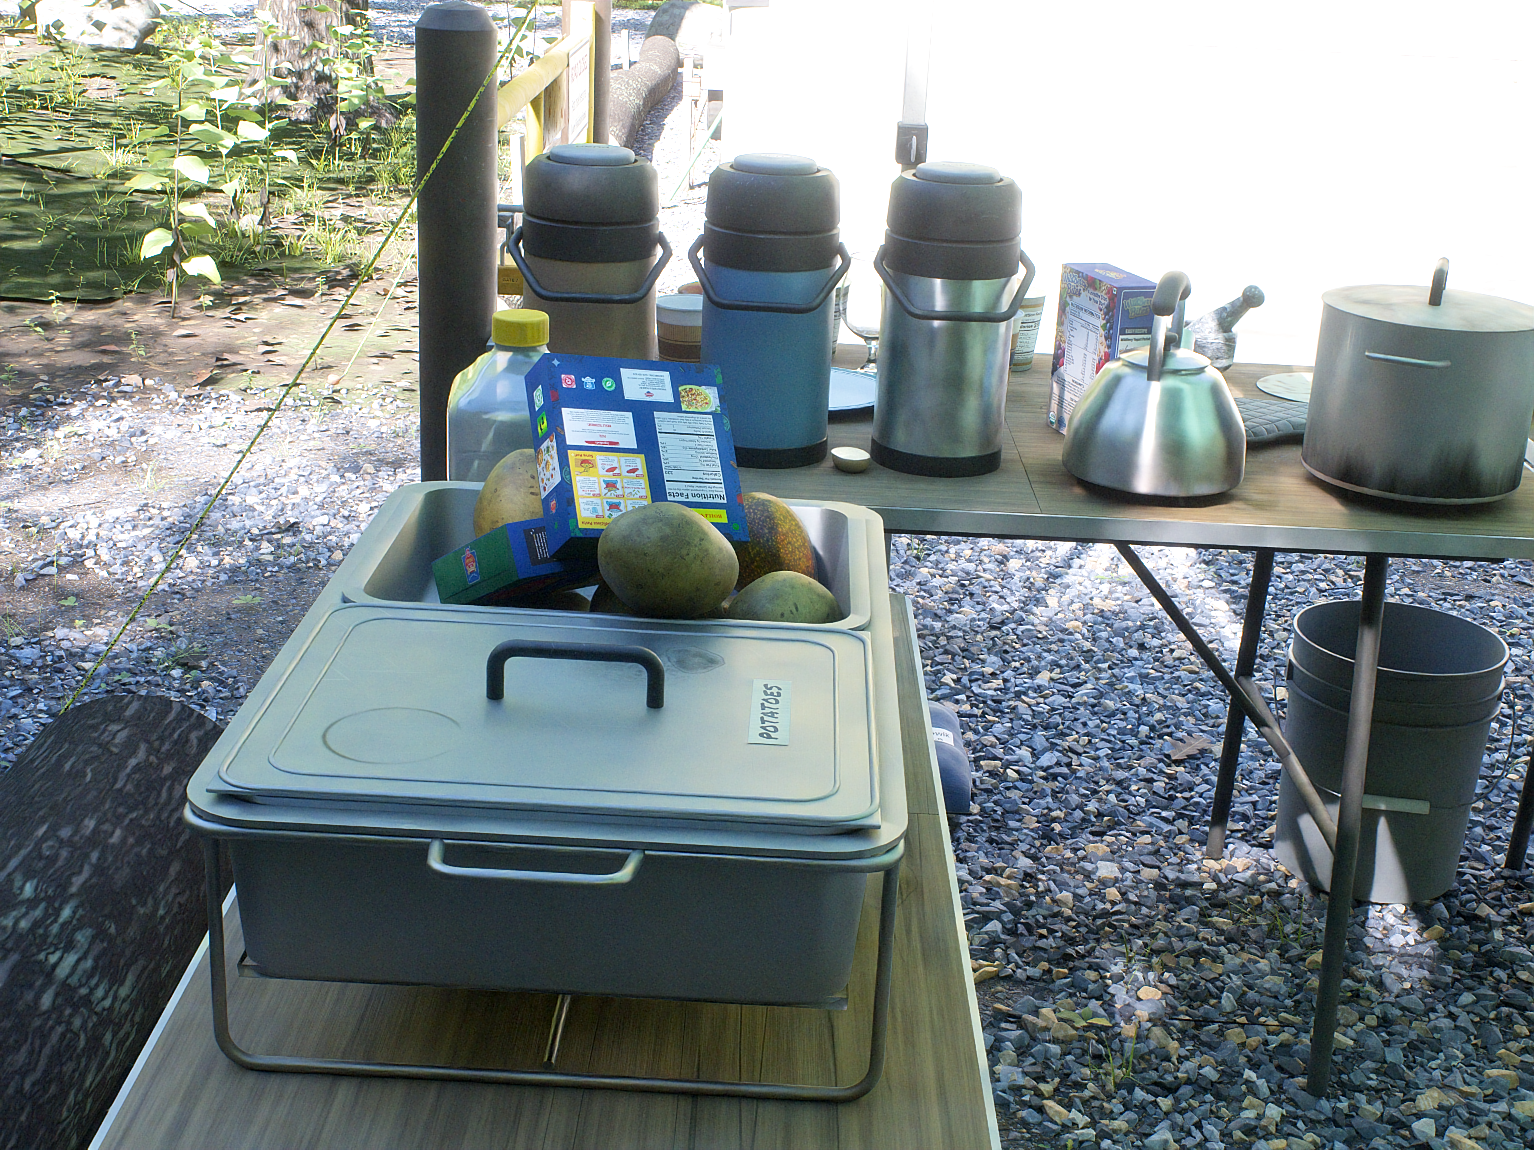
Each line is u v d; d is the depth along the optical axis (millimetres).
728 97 4907
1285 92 4858
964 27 4822
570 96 4072
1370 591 2289
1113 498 2181
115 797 2397
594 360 1315
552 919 1021
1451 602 4161
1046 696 3582
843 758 1068
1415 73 4839
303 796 999
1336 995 2392
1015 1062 2473
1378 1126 2367
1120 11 4800
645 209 2163
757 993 1035
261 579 3958
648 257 2186
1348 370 2160
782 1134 1060
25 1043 1986
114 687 3417
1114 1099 2407
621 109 9369
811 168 2164
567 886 946
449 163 2777
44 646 3584
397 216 7890
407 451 4828
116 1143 1027
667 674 1166
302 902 1021
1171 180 4928
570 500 1267
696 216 8266
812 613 1308
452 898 1017
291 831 986
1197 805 3181
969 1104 1094
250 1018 1140
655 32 14007
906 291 2177
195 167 5896
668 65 12109
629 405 1315
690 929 1021
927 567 4221
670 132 10732
